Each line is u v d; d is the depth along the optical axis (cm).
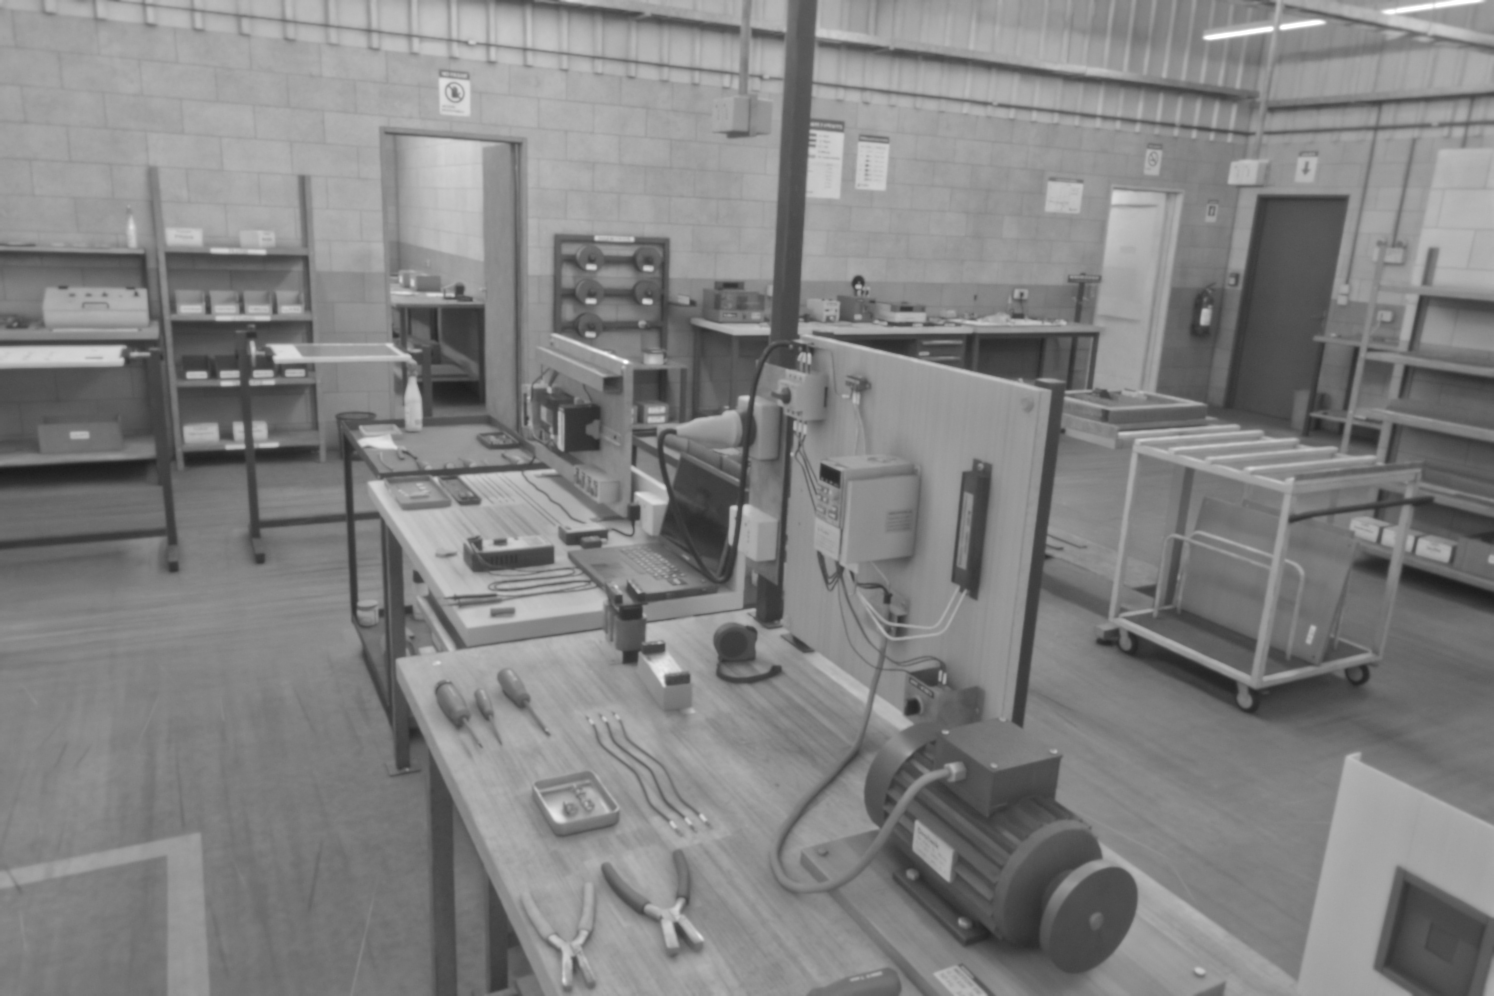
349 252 707.8
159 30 630.0
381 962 246.0
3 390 638.9
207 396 690.2
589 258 764.8
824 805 150.3
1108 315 1130.1
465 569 239.3
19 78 605.6
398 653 319.1
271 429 712.9
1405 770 360.3
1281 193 1032.7
